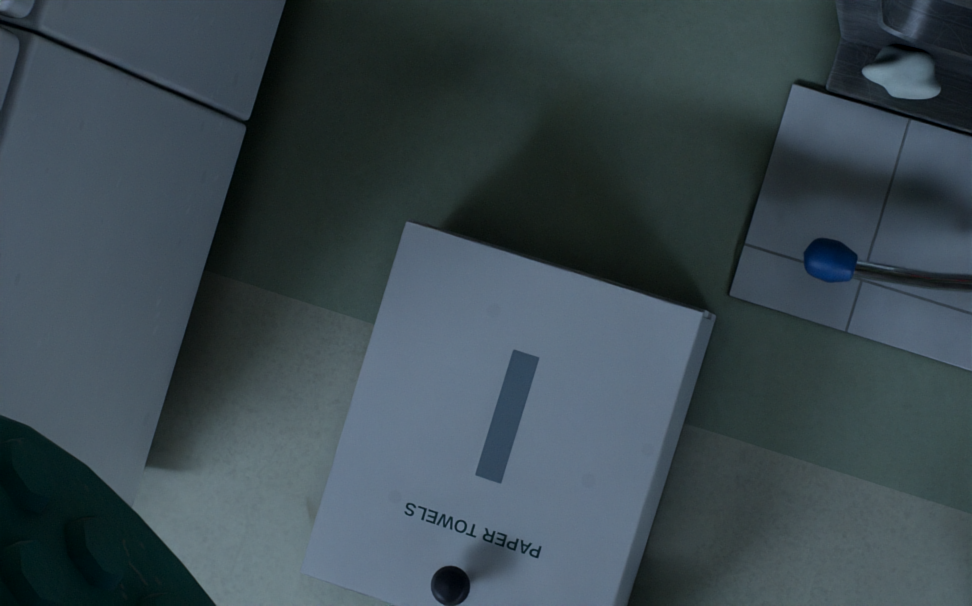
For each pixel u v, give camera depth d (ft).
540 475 6.489
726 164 6.849
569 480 6.474
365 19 7.062
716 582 6.807
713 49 6.869
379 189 7.034
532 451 6.495
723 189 6.848
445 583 6.417
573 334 6.487
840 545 6.747
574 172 6.929
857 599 6.732
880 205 6.747
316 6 7.092
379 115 7.043
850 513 6.745
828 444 6.764
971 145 6.706
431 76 7.019
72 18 5.443
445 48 7.014
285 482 7.052
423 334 6.564
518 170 6.960
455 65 7.007
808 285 6.776
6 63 5.156
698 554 6.820
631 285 6.886
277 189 7.091
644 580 6.846
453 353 6.546
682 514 6.833
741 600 6.792
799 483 6.775
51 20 5.326
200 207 6.788
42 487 0.282
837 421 6.762
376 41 7.054
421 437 6.554
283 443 7.058
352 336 7.032
